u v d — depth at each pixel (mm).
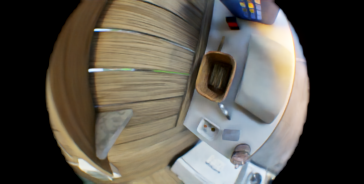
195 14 280
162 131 488
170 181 741
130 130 318
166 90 370
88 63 124
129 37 185
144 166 561
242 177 378
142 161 494
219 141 364
